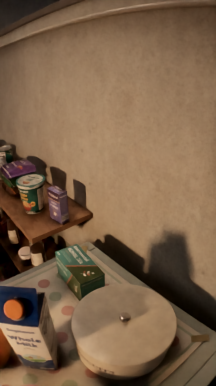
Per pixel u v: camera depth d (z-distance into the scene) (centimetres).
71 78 68.4
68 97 72.4
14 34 88.1
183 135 47.4
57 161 89.2
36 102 88.8
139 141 57.0
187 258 56.2
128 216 68.4
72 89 69.7
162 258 63.0
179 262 58.6
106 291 50.9
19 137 110.9
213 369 39.9
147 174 58.3
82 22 56.9
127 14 45.8
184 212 53.2
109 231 77.6
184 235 55.1
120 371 37.2
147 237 65.0
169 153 51.6
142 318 44.4
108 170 68.8
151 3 39.0
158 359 38.8
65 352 45.6
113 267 69.7
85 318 44.6
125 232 71.6
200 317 57.8
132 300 48.6
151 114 51.7
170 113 48.0
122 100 56.7
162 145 52.3
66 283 63.5
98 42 55.5
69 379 39.7
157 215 59.9
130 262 74.3
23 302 33.2
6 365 41.0
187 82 42.5
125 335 41.1
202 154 45.5
